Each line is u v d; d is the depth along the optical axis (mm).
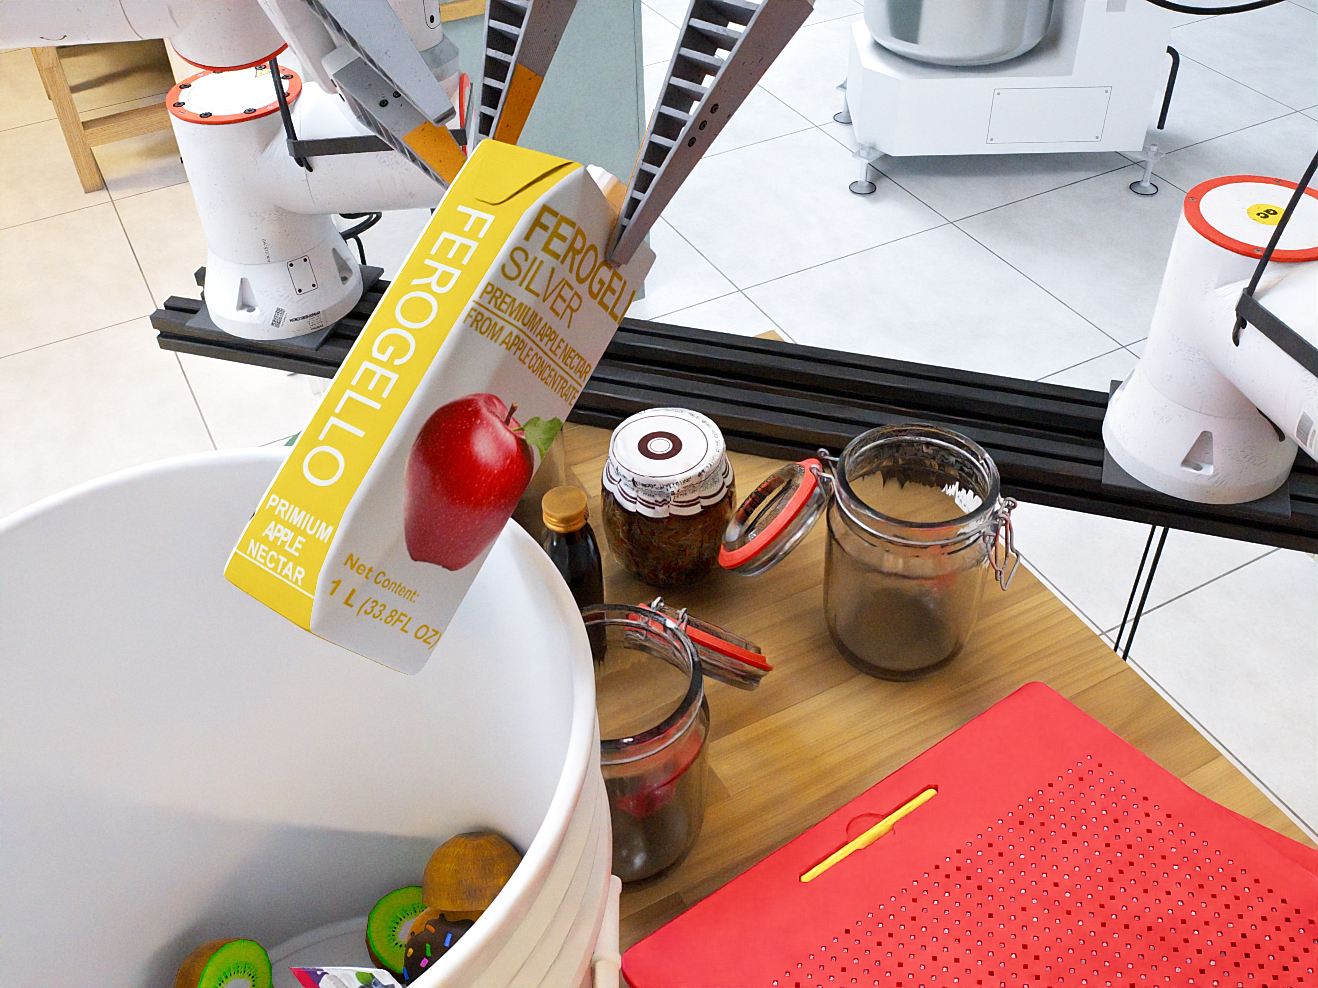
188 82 1134
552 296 462
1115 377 2683
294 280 1183
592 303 482
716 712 923
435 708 666
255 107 1092
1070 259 3025
